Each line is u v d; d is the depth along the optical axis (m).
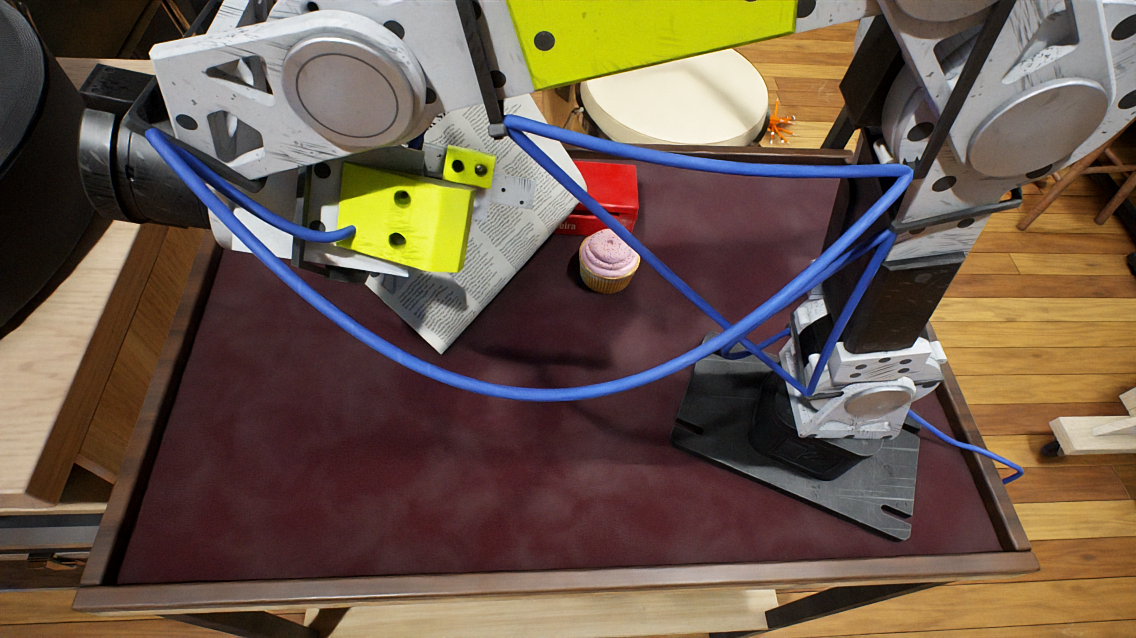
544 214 0.562
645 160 0.215
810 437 0.453
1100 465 1.436
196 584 0.425
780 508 0.501
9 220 0.526
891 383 0.378
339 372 0.539
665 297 0.612
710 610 0.917
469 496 0.487
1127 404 1.365
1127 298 1.736
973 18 0.174
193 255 0.747
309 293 0.207
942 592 1.247
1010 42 0.180
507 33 0.184
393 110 0.195
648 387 0.554
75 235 0.599
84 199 0.610
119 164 0.237
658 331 0.589
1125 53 0.191
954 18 0.171
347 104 0.193
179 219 0.258
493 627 0.882
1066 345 1.625
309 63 0.181
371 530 0.467
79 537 0.776
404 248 0.250
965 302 1.681
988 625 1.219
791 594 1.223
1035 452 1.441
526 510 0.485
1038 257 1.798
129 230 0.632
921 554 0.489
